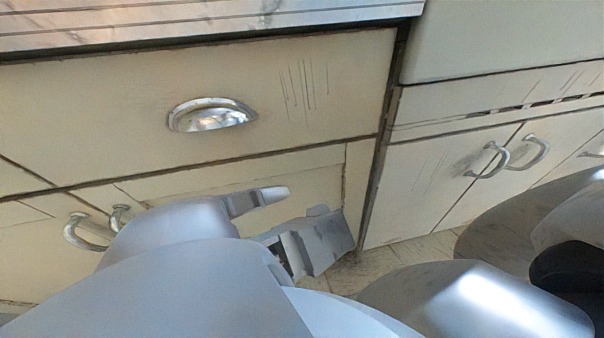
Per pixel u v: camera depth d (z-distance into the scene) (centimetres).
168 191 26.7
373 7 15.1
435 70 20.3
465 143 32.7
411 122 26.4
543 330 6.9
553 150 41.9
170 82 17.4
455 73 21.2
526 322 7.2
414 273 13.1
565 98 31.9
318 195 36.9
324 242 7.9
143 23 12.9
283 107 21.6
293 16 14.4
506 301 8.0
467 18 17.3
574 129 37.5
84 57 14.9
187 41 16.2
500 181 47.5
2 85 15.0
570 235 8.9
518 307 7.7
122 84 16.7
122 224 29.5
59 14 11.8
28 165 19.9
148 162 22.8
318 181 33.8
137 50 16.6
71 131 18.5
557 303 7.9
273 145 25.1
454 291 8.9
